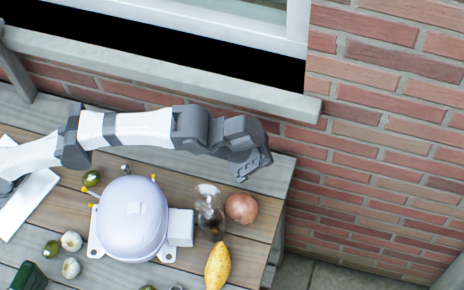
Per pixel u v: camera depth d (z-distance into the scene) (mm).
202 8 1343
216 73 1347
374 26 1082
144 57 1353
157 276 1426
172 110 1213
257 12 1347
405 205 1714
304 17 1241
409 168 1517
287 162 1567
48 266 1414
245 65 1359
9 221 1441
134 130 1198
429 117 1295
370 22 1075
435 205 1668
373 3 1030
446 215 1708
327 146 1518
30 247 1429
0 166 1324
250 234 1484
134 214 1310
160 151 1556
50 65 1494
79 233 1453
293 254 2341
